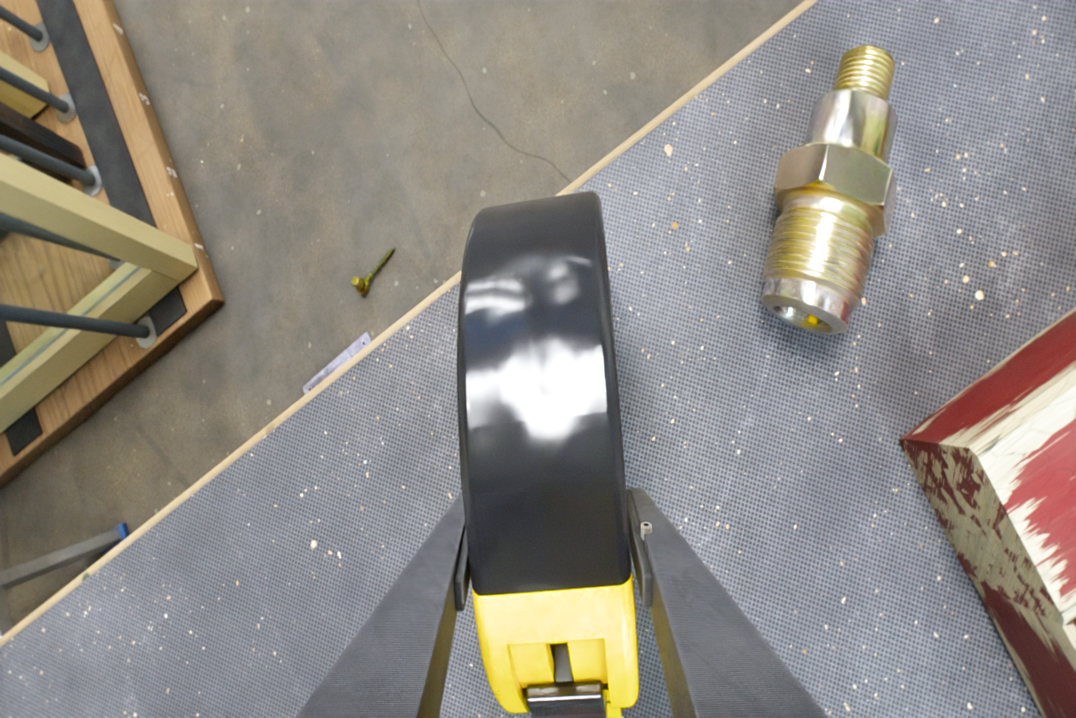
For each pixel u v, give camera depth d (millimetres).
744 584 213
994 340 204
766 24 1080
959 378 205
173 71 1250
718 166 220
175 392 1217
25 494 1257
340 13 1201
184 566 244
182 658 242
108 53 1223
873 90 188
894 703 204
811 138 194
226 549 241
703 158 221
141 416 1226
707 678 89
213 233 1220
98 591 249
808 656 209
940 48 211
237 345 1202
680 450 218
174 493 1208
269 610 238
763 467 213
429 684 94
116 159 1204
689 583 111
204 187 1228
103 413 1239
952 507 191
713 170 220
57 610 251
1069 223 203
